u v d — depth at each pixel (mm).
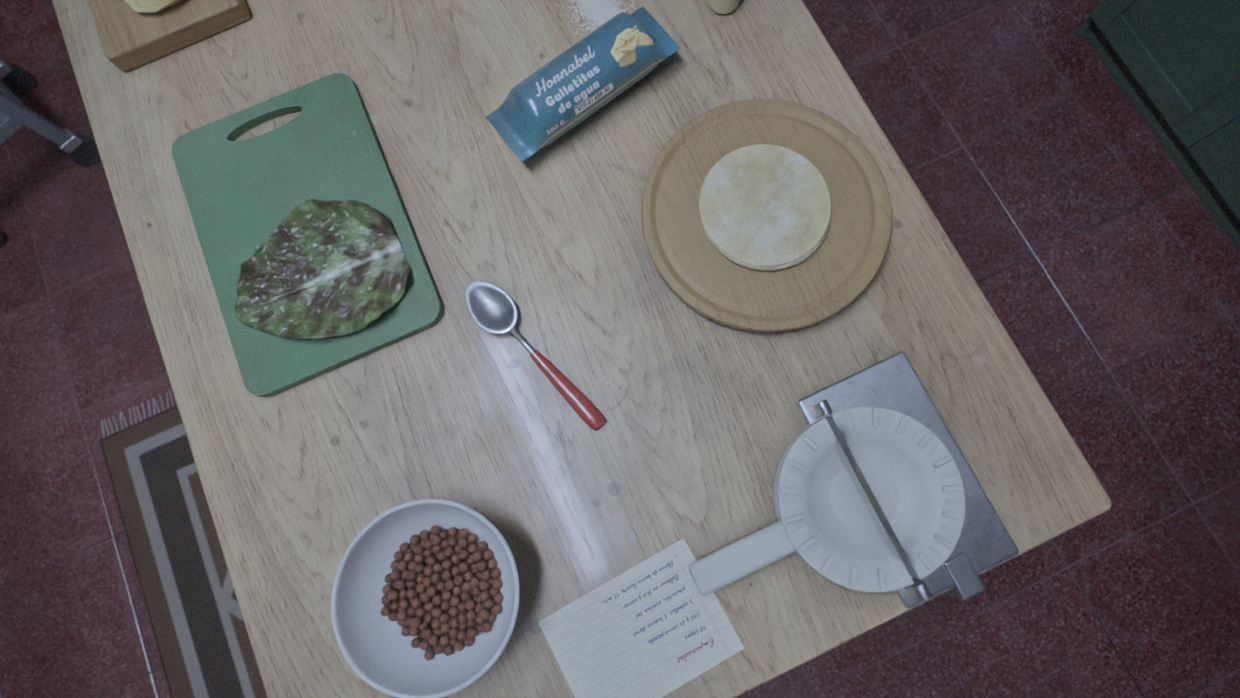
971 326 575
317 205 570
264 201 613
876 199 585
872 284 586
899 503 533
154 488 1337
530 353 572
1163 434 1294
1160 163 1415
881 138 616
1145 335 1337
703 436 563
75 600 1302
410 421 575
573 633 532
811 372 571
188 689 1253
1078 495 541
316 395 583
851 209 582
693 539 545
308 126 628
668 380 574
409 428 573
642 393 573
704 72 638
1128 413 1305
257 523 561
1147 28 1319
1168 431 1295
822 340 577
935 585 523
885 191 583
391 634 511
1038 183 1415
